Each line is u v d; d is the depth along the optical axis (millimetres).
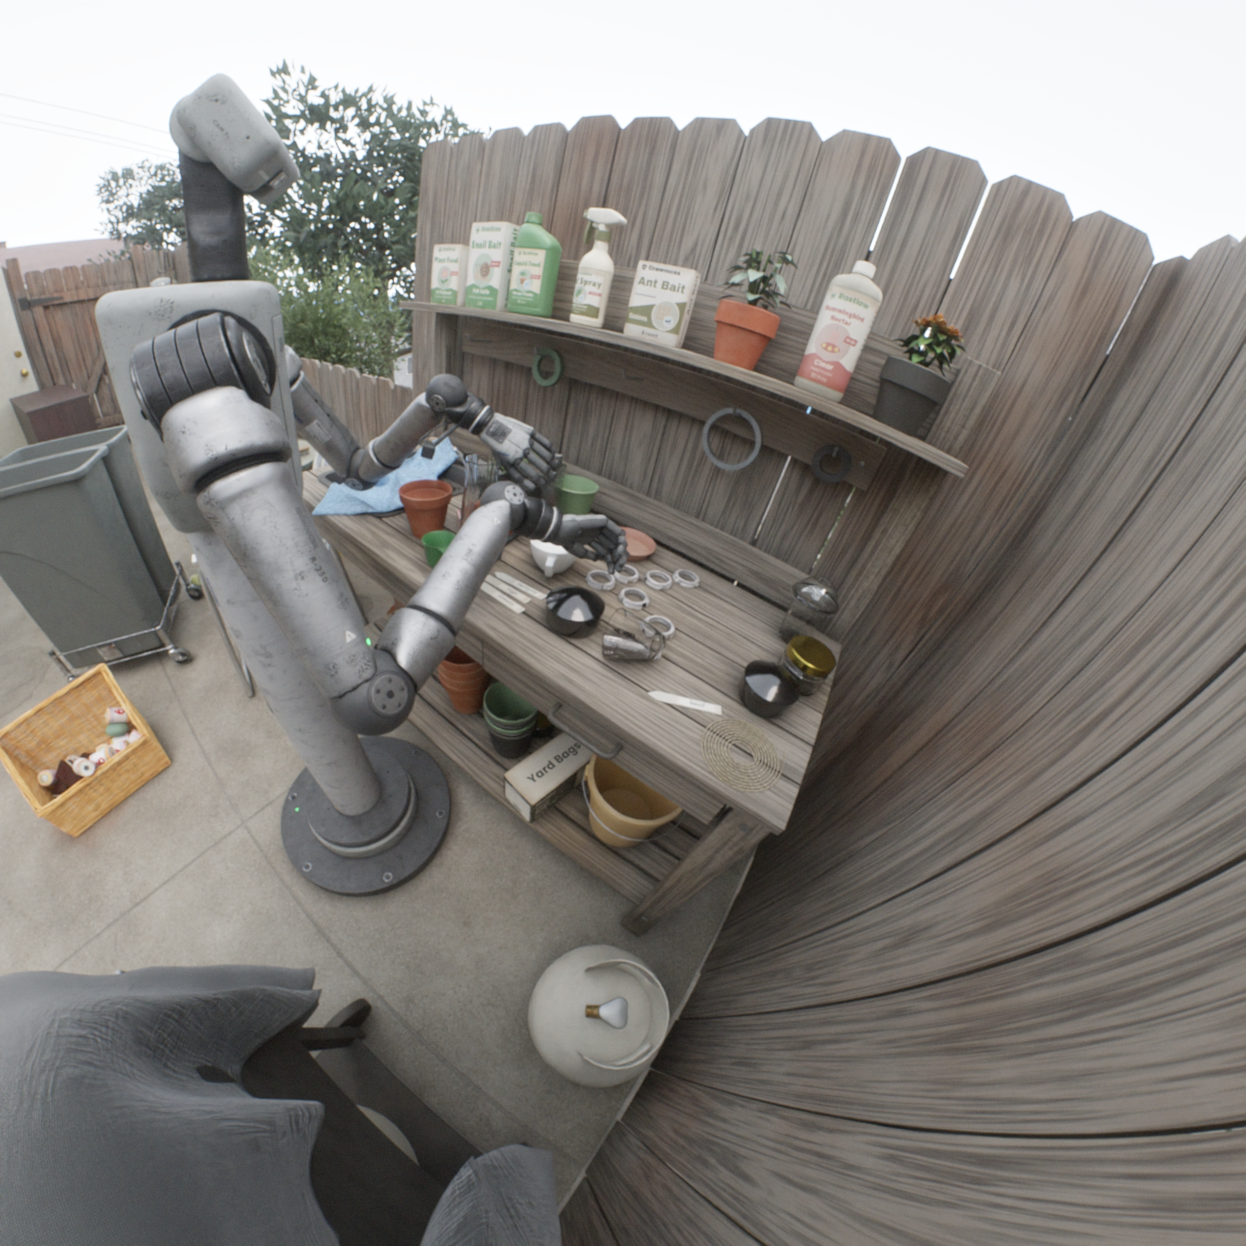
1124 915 178
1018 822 339
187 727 1121
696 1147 417
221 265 280
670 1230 301
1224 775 149
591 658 658
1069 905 227
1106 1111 105
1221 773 152
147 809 884
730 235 628
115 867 733
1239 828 125
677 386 800
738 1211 265
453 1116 643
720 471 908
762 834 554
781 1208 233
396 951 889
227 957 723
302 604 322
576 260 797
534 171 709
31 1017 101
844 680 988
